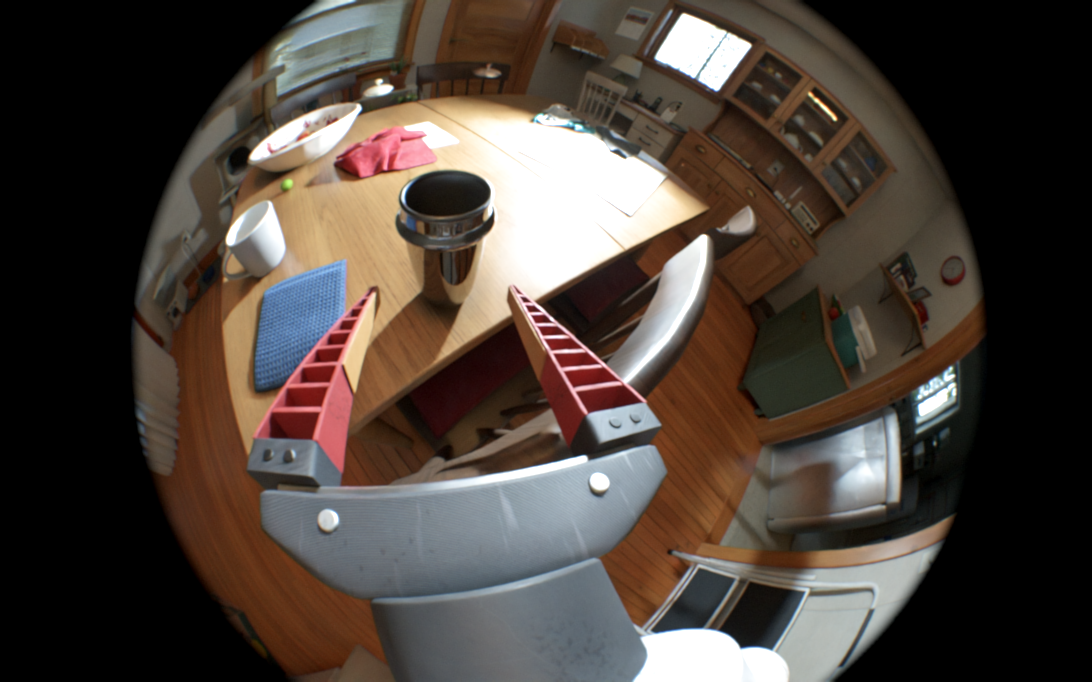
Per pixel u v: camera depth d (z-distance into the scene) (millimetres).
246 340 164
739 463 1250
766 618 329
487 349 563
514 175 424
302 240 238
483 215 178
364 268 259
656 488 69
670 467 1105
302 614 274
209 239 453
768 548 1063
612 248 410
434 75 502
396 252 282
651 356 168
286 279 207
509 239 347
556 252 364
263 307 183
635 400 105
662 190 614
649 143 1570
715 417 1319
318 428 55
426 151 386
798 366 1054
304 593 351
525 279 326
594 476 66
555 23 965
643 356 171
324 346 83
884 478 469
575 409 95
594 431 85
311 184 276
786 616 281
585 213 434
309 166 289
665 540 944
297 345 187
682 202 627
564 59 1432
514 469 113
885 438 563
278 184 248
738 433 1336
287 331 189
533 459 118
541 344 121
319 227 255
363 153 303
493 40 990
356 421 198
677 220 553
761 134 1174
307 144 232
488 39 960
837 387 888
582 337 535
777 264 1464
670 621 557
